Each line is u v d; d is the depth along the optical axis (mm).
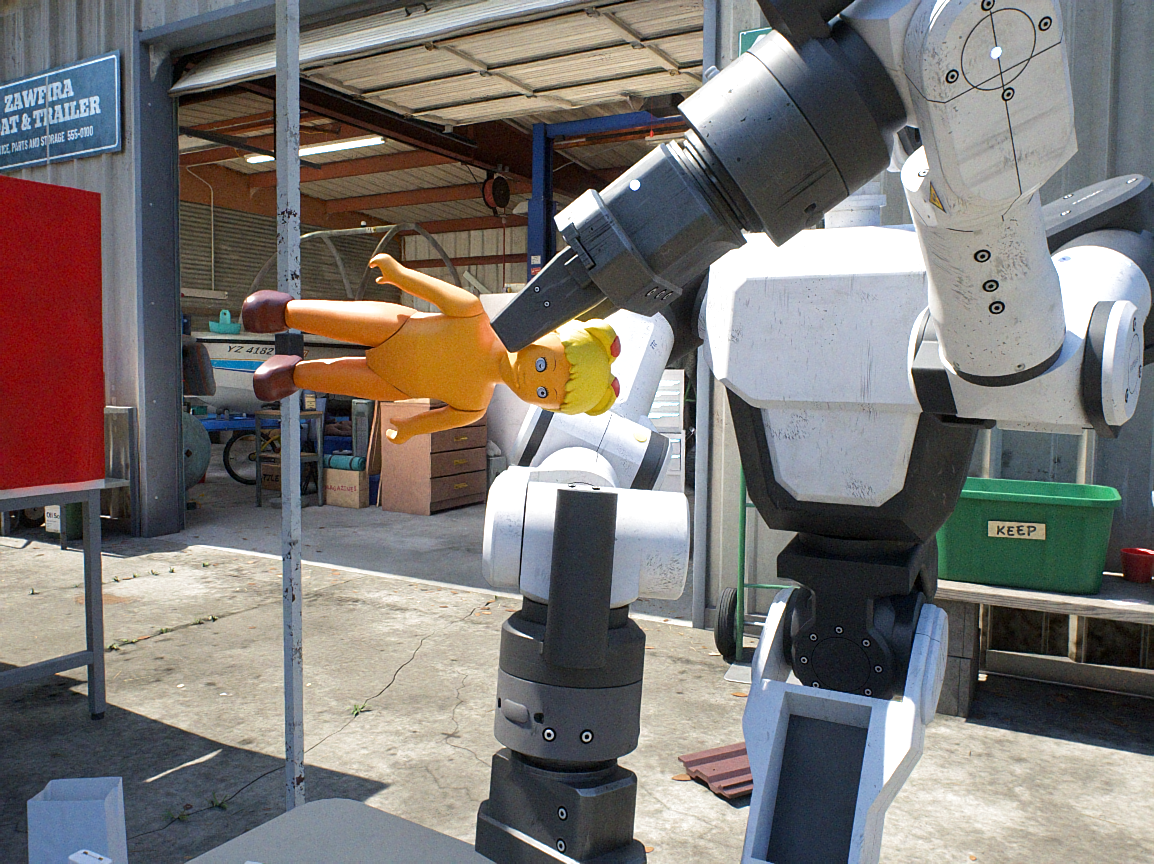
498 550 516
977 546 2817
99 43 5654
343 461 6908
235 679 3121
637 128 10526
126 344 5668
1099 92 2983
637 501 531
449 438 6726
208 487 7940
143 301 5512
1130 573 2870
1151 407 2981
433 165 12086
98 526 2720
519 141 10605
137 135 5451
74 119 5764
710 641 3624
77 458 2621
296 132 1706
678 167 424
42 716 2763
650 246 428
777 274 820
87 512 2696
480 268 15987
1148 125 2941
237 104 10240
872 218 840
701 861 1999
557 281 453
